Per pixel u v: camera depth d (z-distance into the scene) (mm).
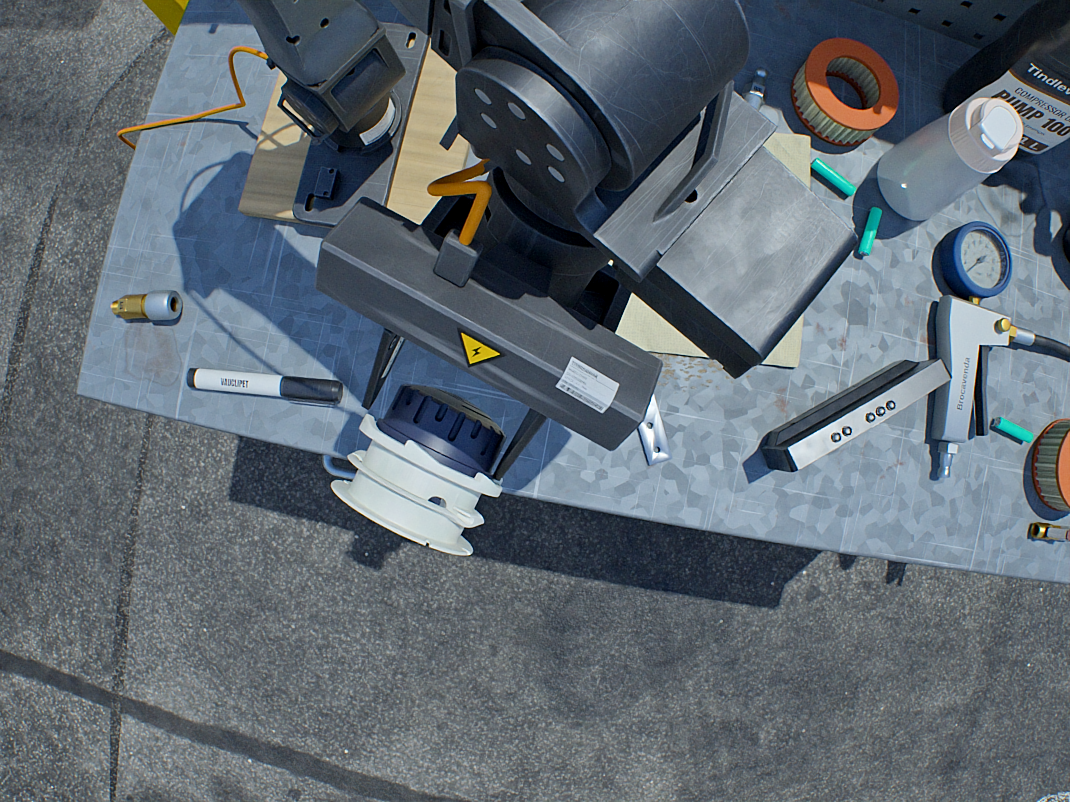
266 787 1390
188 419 562
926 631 1411
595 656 1407
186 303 565
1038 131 510
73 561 1403
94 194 1433
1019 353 568
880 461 564
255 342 564
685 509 561
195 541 1410
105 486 1410
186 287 565
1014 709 1405
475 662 1405
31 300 1423
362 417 563
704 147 205
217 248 567
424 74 556
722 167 204
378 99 449
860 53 534
